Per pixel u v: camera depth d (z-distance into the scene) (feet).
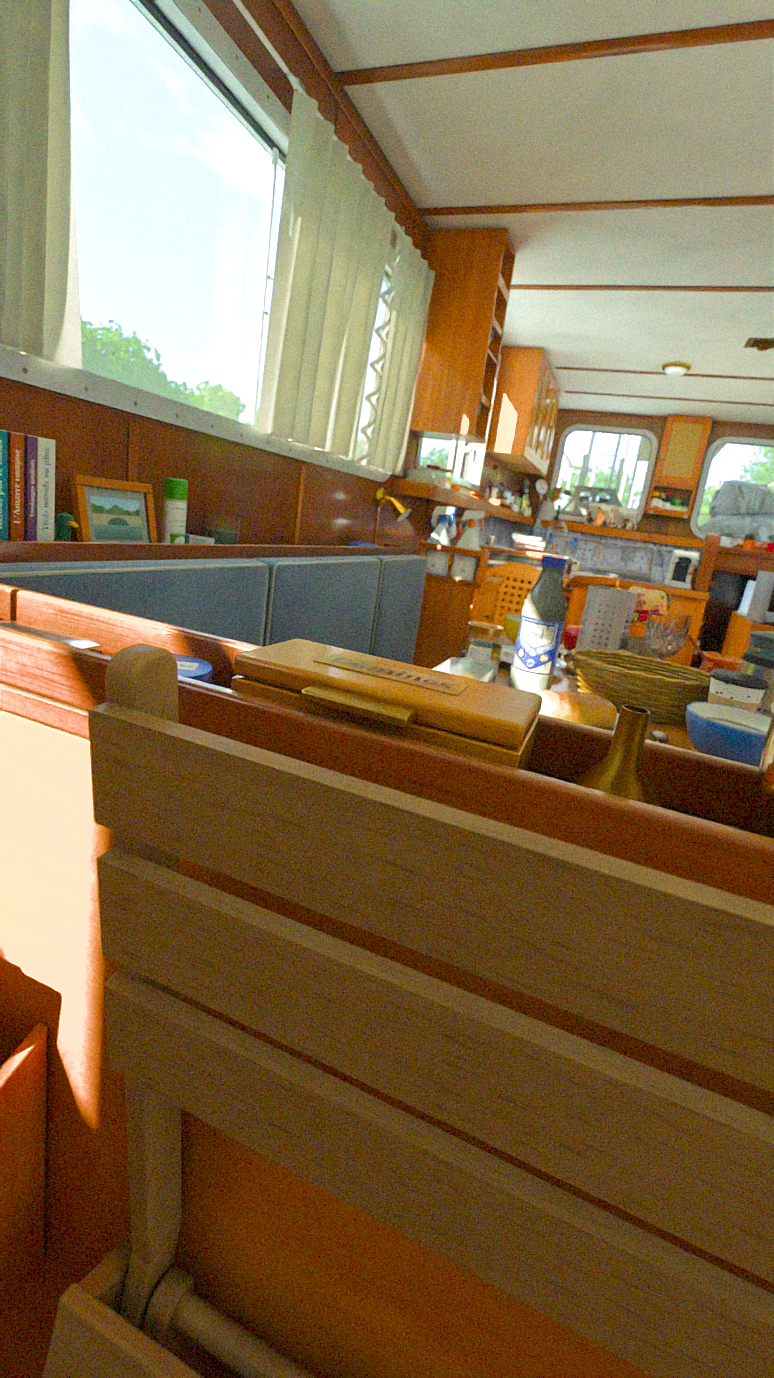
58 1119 1.441
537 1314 1.029
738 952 0.580
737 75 4.286
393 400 6.876
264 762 0.750
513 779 0.895
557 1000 0.671
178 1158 1.250
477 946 0.693
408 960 1.011
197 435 4.284
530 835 0.660
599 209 6.210
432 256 7.234
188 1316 1.235
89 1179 1.434
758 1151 0.625
